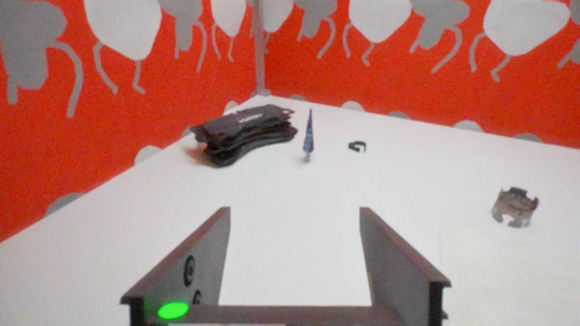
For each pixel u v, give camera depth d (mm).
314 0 795
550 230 473
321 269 398
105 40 492
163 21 586
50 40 422
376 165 627
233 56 819
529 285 384
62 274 382
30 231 444
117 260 403
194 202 510
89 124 500
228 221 134
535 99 699
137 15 533
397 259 86
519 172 617
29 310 340
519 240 451
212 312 63
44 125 440
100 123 517
